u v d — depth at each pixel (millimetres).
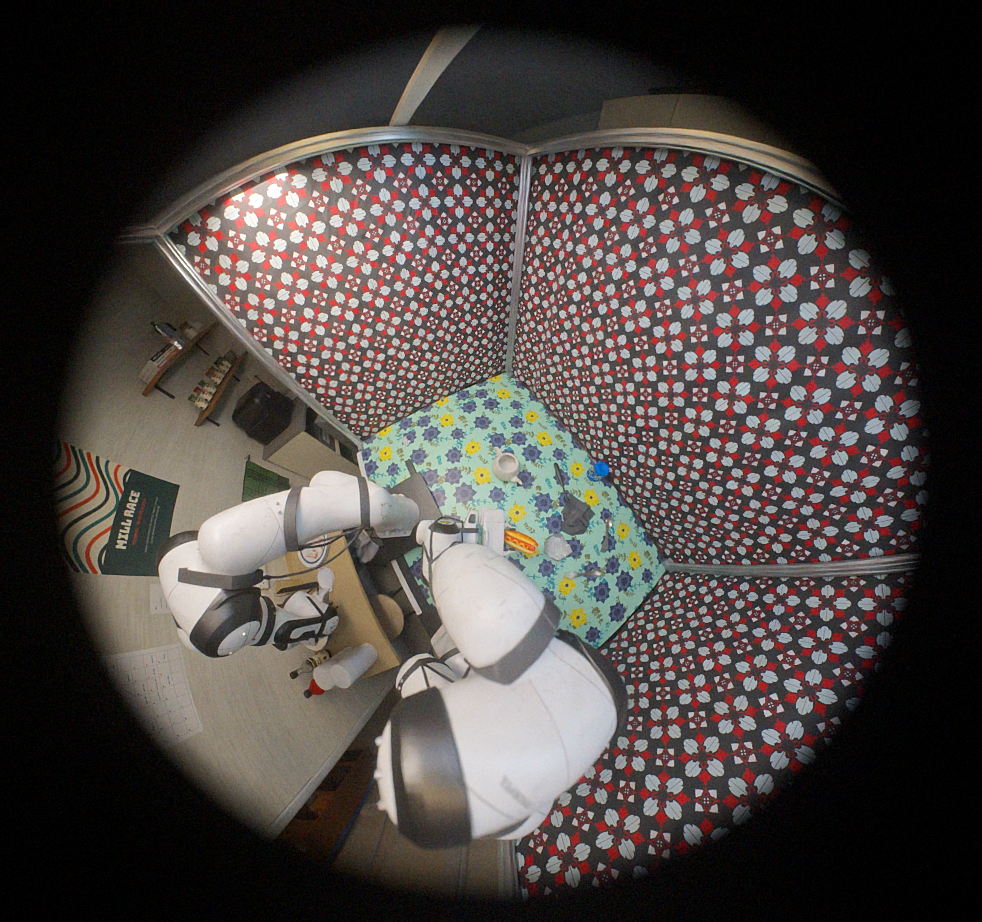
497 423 906
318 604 330
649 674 262
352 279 318
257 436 675
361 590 624
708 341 220
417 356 679
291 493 212
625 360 450
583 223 254
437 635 483
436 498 743
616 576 602
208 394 340
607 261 294
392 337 554
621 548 651
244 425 574
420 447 844
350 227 203
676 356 306
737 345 171
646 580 582
